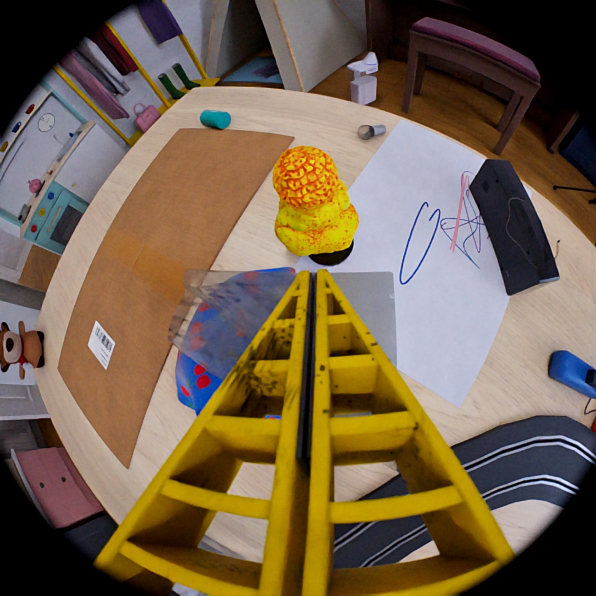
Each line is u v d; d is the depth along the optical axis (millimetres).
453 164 256
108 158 944
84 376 293
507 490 146
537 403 172
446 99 932
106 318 305
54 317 354
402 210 255
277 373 54
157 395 262
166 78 965
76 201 906
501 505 142
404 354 221
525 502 135
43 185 711
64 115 657
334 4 778
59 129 687
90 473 256
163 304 285
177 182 335
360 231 259
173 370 265
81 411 286
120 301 304
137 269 309
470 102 902
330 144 298
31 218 684
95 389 283
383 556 158
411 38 524
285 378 55
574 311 179
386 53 1070
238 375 53
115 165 1011
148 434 253
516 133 803
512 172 176
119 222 349
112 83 684
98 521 637
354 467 204
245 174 307
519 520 128
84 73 481
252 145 320
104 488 245
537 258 155
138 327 286
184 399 243
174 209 320
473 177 246
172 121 407
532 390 178
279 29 766
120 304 303
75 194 879
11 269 1400
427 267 235
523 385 183
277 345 72
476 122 862
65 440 283
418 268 237
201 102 404
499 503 144
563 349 175
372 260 249
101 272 331
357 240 257
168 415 254
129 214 346
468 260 227
